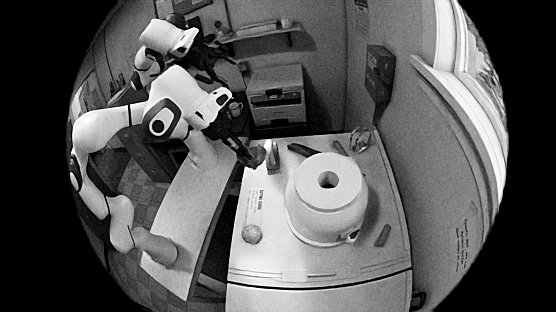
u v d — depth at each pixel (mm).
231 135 483
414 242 526
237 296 445
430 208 460
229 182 953
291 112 1479
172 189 927
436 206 423
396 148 780
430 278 308
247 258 553
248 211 687
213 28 1342
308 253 547
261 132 1604
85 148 208
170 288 499
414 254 497
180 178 979
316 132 2213
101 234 1012
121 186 2103
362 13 872
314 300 419
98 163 2710
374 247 515
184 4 1090
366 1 741
